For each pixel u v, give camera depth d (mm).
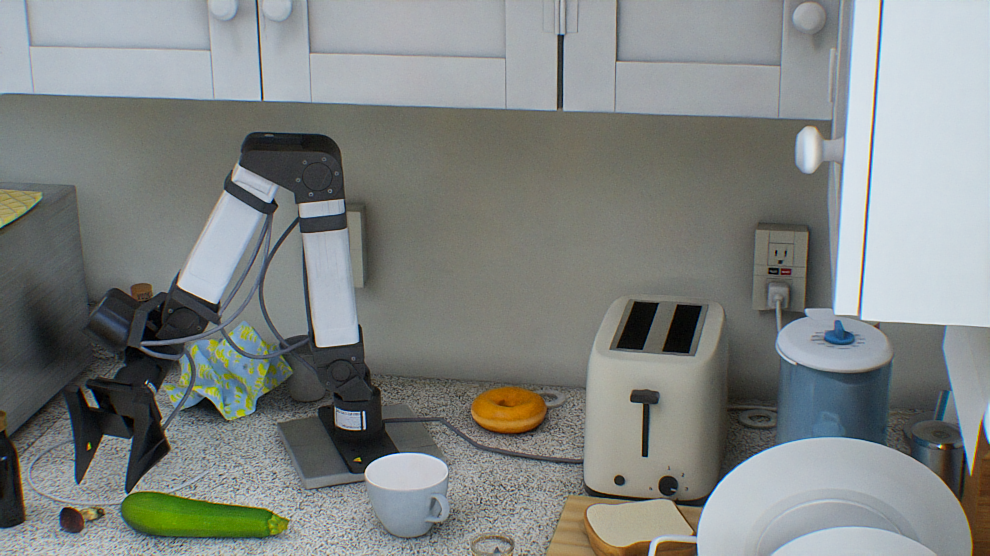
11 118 2311
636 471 1908
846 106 1149
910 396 2191
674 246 2183
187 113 2255
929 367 2171
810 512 1471
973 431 1248
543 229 2211
